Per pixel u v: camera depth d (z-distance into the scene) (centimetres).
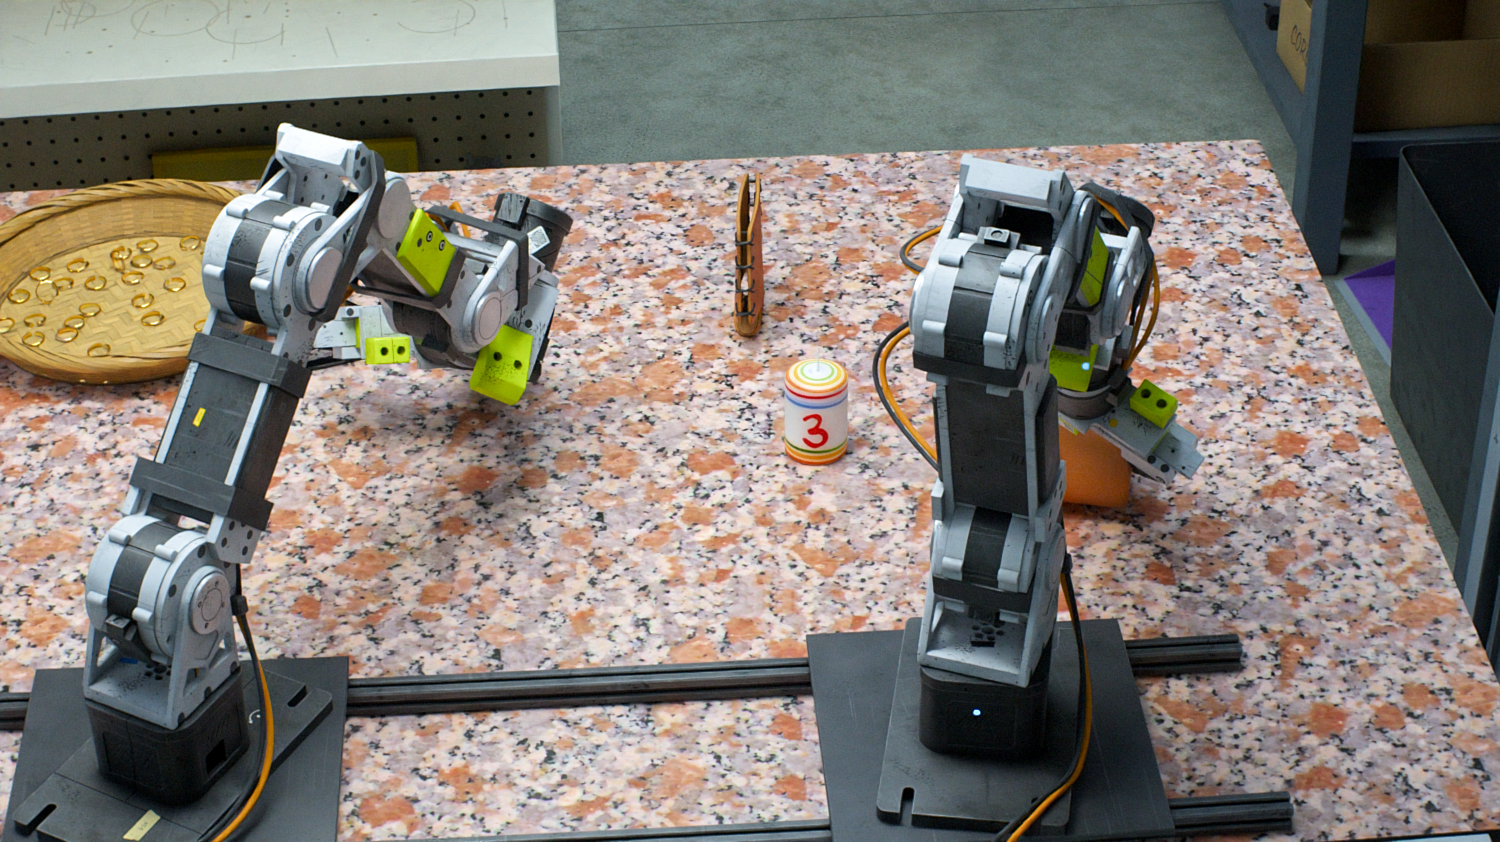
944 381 171.4
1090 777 191.7
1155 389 208.1
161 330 243.7
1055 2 467.9
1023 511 183.8
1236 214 259.3
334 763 193.3
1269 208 260.2
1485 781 194.6
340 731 196.1
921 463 226.9
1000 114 435.5
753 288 238.1
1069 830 187.3
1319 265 394.8
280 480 225.5
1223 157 268.2
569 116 435.8
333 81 268.7
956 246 170.5
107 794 189.1
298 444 229.7
